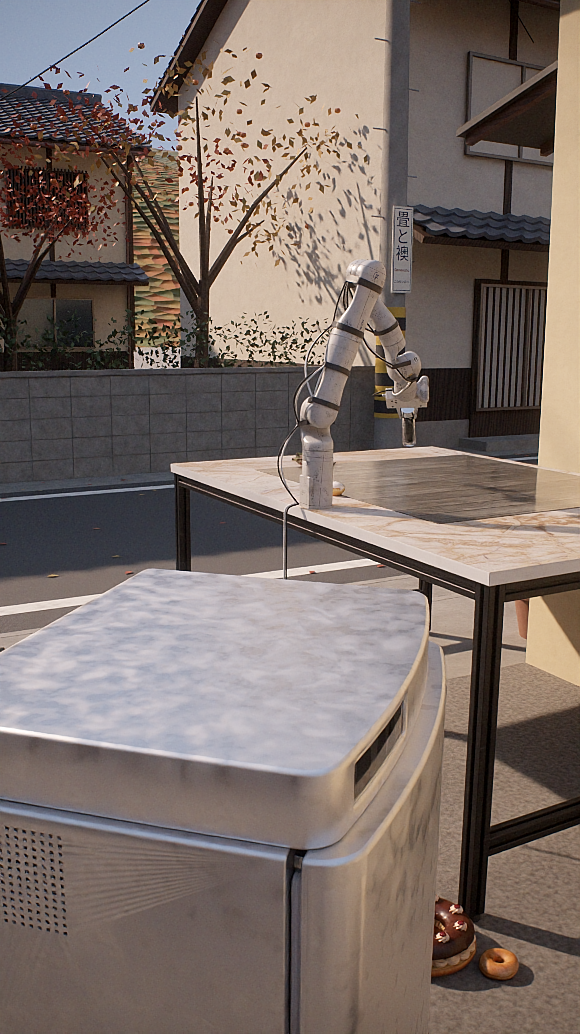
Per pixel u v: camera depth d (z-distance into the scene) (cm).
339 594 157.3
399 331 274.4
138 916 100.7
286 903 95.6
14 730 102.6
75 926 103.4
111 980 103.5
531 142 423.0
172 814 98.5
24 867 103.8
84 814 102.3
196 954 99.5
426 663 138.0
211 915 97.9
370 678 119.0
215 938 98.4
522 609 427.1
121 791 99.7
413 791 110.5
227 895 96.9
